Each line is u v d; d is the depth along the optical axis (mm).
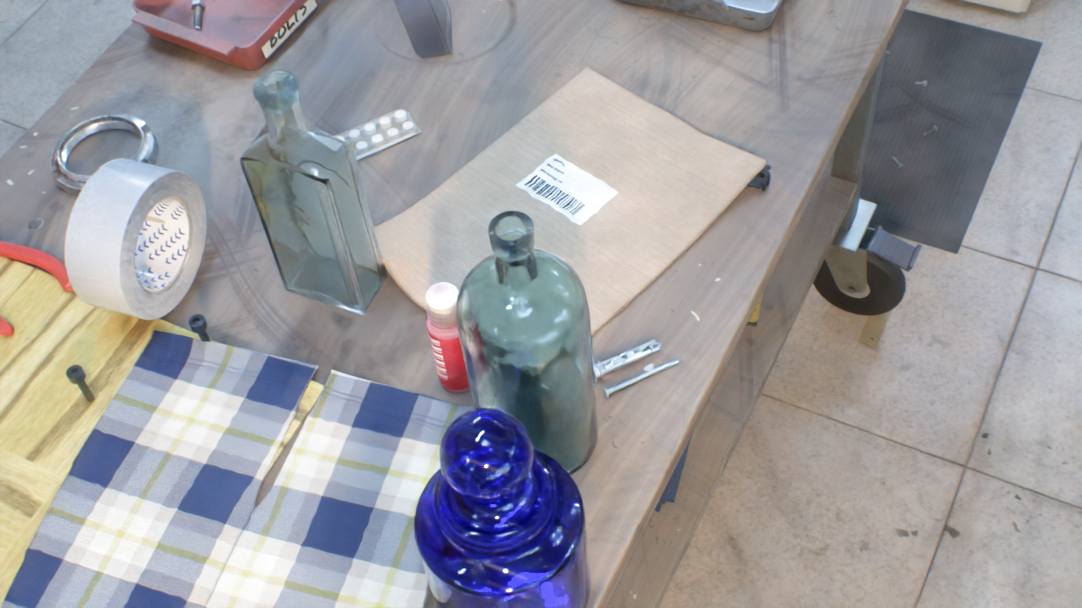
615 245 1098
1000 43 2433
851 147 1817
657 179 1139
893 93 2377
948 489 1895
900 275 1991
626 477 970
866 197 2236
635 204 1123
